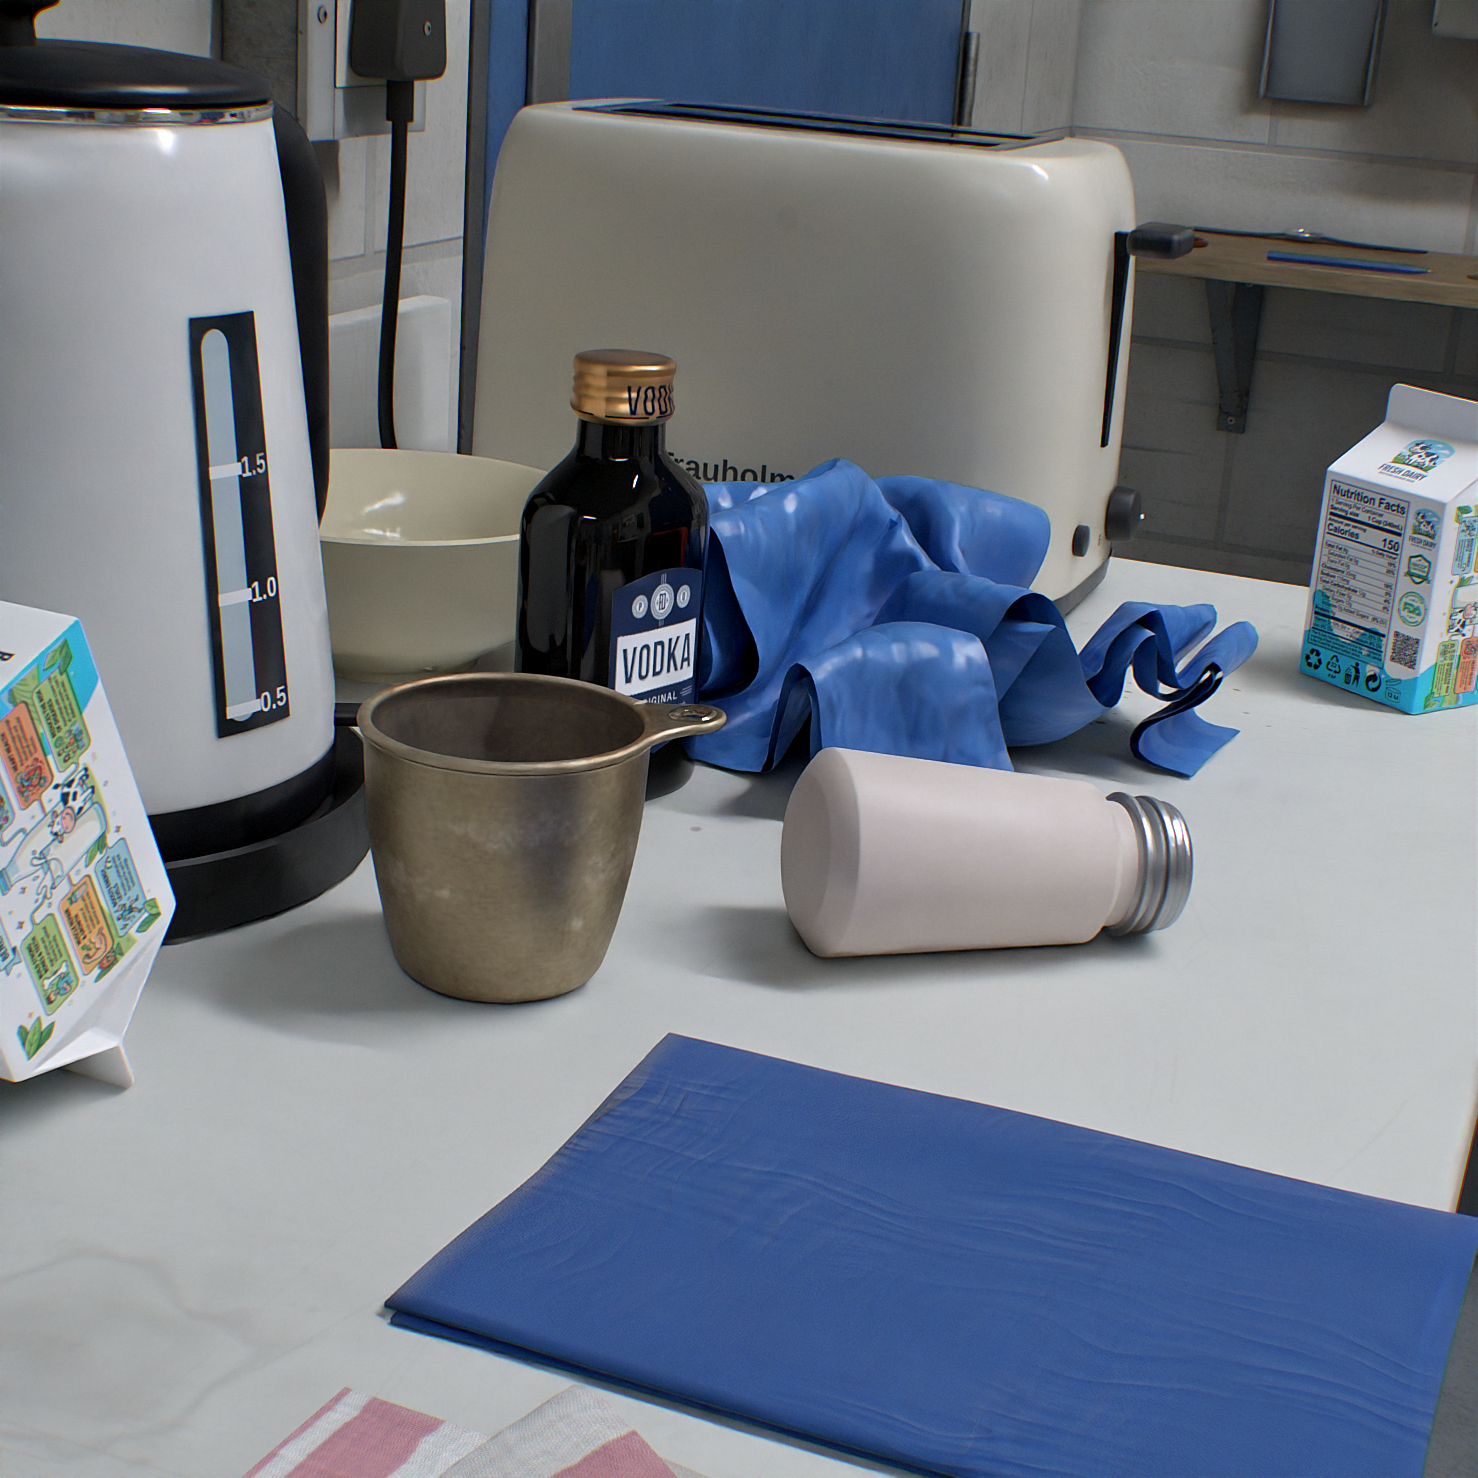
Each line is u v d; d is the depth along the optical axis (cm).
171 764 63.1
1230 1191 53.4
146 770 62.7
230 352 62.3
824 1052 59.8
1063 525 96.1
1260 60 232.6
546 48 129.1
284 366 64.8
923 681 75.6
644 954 64.8
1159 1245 51.4
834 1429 44.0
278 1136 53.9
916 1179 53.4
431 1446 43.0
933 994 63.6
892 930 63.5
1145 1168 54.2
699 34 149.5
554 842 58.7
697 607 75.2
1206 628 85.5
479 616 83.1
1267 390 241.0
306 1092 55.9
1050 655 78.5
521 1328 46.5
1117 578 107.9
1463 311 232.0
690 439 97.1
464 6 120.9
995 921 64.4
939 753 76.1
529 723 64.9
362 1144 53.8
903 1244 50.7
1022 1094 58.3
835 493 82.0
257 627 64.3
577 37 133.7
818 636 86.0
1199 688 81.5
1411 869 74.9
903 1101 56.8
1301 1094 59.3
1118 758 83.5
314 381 77.1
